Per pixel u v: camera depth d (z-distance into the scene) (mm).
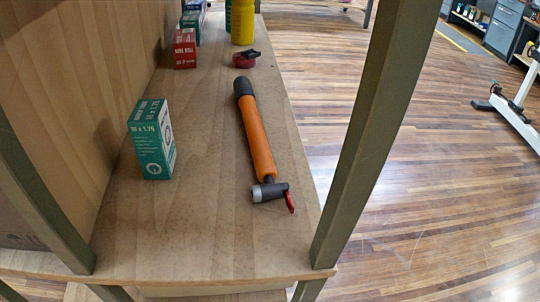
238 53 766
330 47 2481
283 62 2175
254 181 462
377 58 173
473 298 860
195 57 728
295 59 2229
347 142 235
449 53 2775
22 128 229
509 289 866
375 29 171
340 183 254
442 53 2734
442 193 1250
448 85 2134
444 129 1645
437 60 2544
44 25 250
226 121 575
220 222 402
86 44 356
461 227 1103
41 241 319
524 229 1079
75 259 296
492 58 2951
